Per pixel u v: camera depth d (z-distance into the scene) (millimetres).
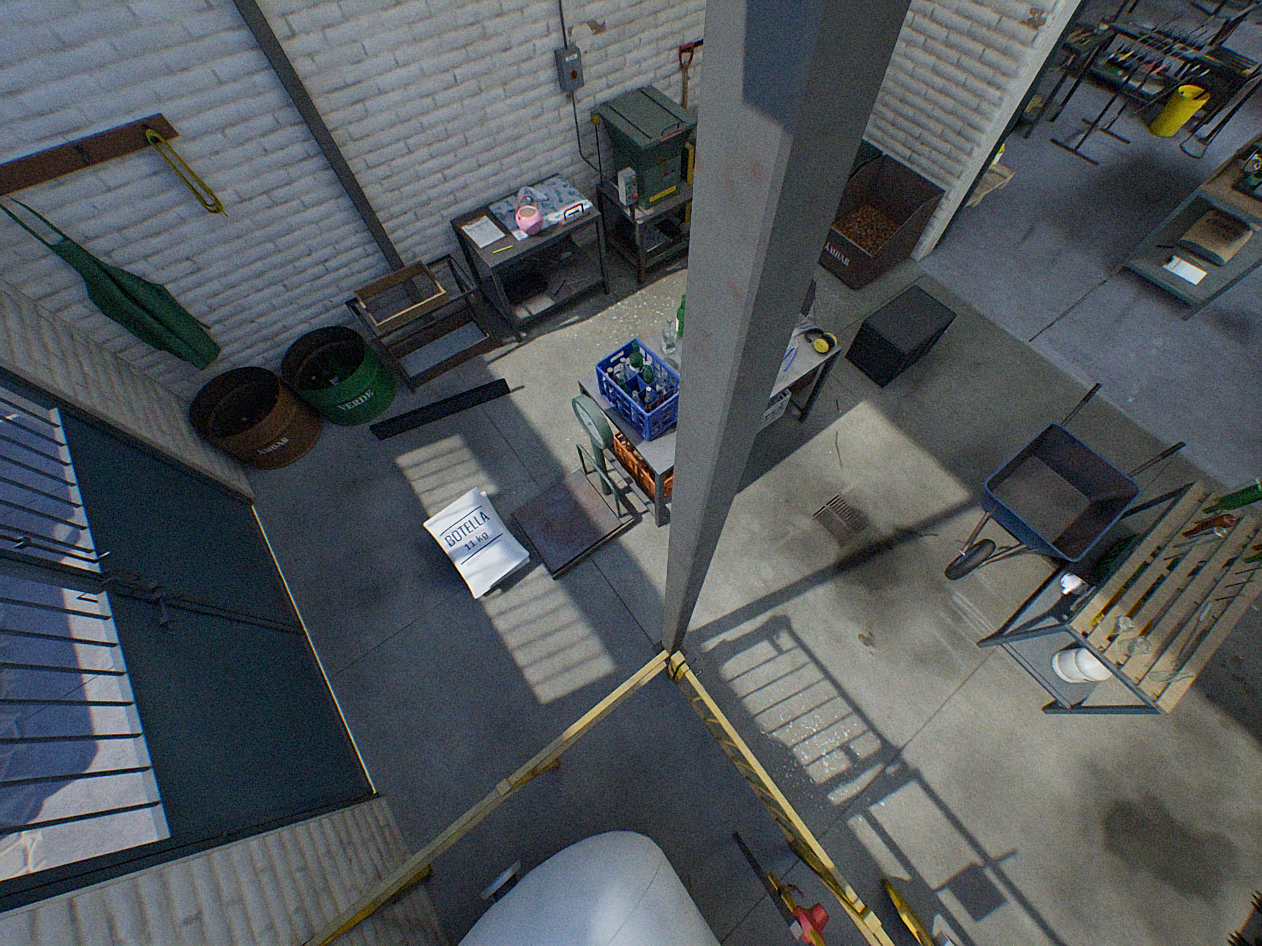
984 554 2924
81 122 2240
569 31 3216
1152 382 3923
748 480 3524
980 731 2816
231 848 1686
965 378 3934
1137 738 2803
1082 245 4632
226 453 3451
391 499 3448
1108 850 2572
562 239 4389
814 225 360
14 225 2341
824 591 3171
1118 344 4096
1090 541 2750
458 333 4102
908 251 4416
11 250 2393
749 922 2438
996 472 2920
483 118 3269
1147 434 3706
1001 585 3192
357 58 2666
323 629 3055
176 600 2208
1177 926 2437
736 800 2664
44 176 2271
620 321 4191
